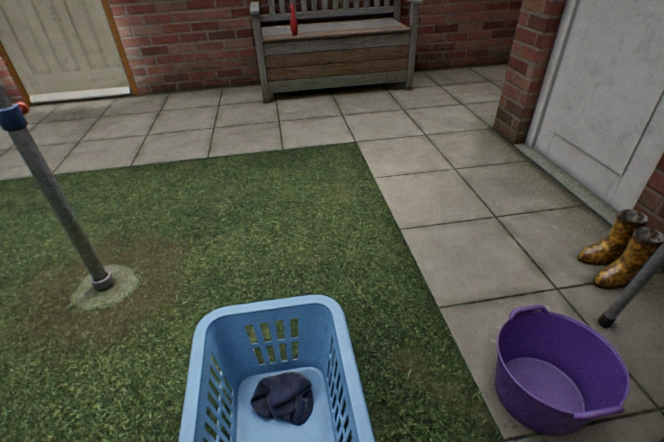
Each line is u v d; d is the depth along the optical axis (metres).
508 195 1.848
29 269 1.547
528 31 1.999
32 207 1.918
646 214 1.466
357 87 3.199
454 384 1.094
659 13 1.398
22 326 1.314
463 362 1.149
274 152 2.300
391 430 0.999
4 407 1.081
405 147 2.290
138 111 2.953
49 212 1.876
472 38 3.414
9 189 2.072
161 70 3.169
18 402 1.092
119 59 3.071
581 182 1.889
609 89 1.654
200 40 3.082
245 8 2.997
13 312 1.366
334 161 2.183
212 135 2.533
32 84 3.076
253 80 3.338
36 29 2.858
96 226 1.767
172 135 2.560
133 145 2.460
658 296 1.319
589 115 1.779
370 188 1.942
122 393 1.106
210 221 1.766
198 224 1.752
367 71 2.964
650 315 1.257
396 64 2.966
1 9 2.750
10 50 2.911
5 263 1.582
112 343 1.246
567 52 1.870
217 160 2.247
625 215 1.396
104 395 1.102
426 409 1.040
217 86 3.320
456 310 1.307
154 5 2.887
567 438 0.965
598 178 1.782
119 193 1.995
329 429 1.004
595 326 1.231
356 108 2.820
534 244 1.559
